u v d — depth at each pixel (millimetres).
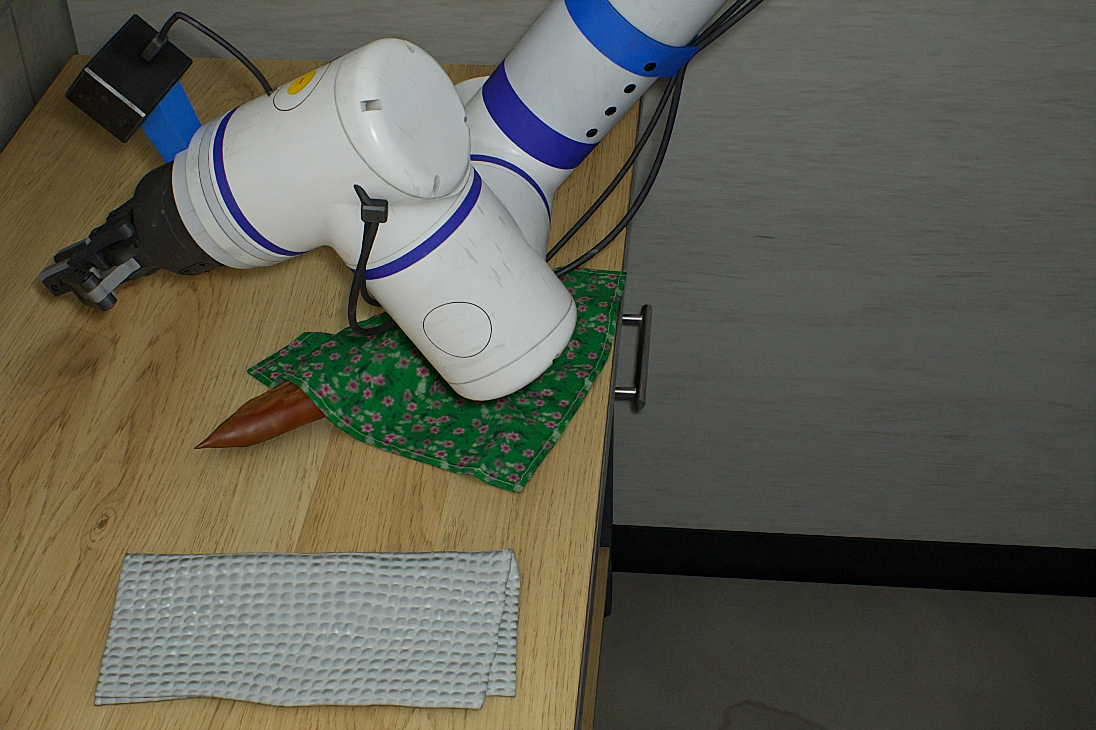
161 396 1354
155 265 998
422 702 1073
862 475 2248
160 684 1089
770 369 2141
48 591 1172
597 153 1664
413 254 918
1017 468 2211
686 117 1907
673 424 2221
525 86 1007
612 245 1525
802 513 2306
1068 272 1994
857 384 2143
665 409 2205
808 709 2196
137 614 1147
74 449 1300
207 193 932
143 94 924
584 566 1183
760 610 2347
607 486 2159
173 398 1351
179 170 951
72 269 1029
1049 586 2346
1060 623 2313
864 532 2319
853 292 2047
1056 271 1995
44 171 1658
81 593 1170
